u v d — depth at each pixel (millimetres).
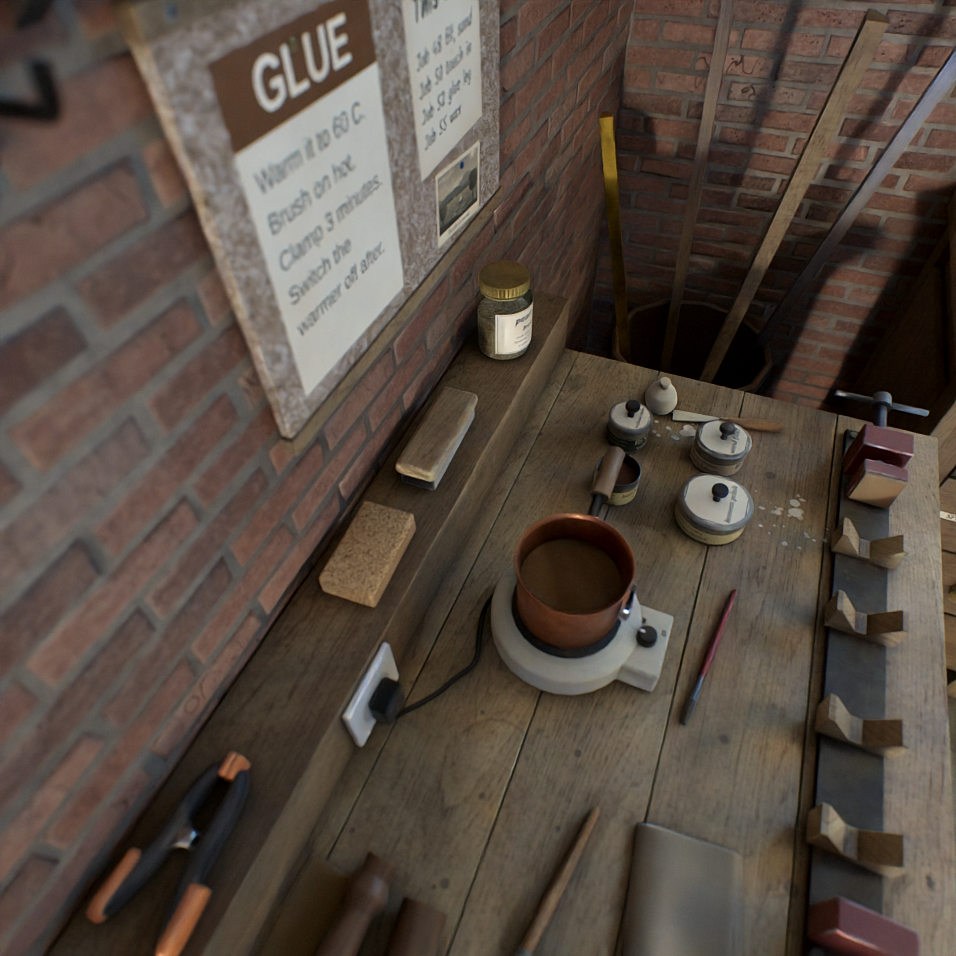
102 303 377
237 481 548
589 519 682
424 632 764
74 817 482
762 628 760
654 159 1496
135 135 369
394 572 702
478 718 699
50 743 438
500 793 651
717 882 596
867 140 1314
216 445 510
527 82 894
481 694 715
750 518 814
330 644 650
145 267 397
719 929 574
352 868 612
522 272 855
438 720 698
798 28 1230
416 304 722
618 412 924
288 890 602
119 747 505
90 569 425
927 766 661
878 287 1509
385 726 695
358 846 624
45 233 335
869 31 736
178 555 506
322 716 604
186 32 361
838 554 811
